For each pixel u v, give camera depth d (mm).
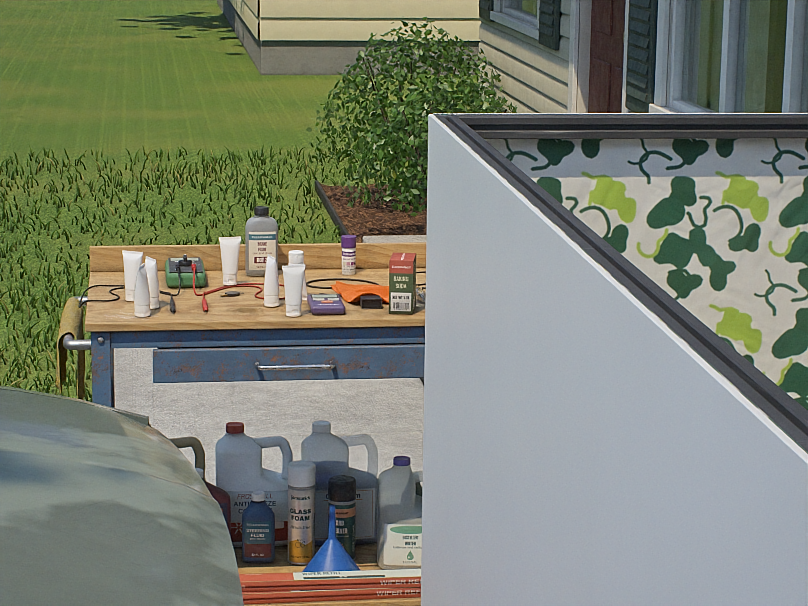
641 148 2715
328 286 4604
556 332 1823
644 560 1500
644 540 1499
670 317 1474
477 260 2272
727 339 2789
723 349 1378
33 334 7665
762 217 2757
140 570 2079
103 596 1983
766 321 2790
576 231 1849
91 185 11400
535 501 1937
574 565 1756
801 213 2762
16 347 7596
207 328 4238
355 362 4301
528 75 9927
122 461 2516
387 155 9380
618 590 1587
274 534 4671
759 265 2771
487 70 11082
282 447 4775
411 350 4312
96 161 12024
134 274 4399
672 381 1411
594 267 1660
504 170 2226
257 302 4425
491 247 2175
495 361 2159
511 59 10391
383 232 10022
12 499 2219
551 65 9375
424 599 2776
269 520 4648
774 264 2773
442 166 2544
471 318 2322
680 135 2687
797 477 1135
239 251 4765
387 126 9741
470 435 2341
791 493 1146
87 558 2077
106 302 4404
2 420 2627
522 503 2007
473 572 2332
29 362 7345
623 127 2682
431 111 9692
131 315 4281
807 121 2704
